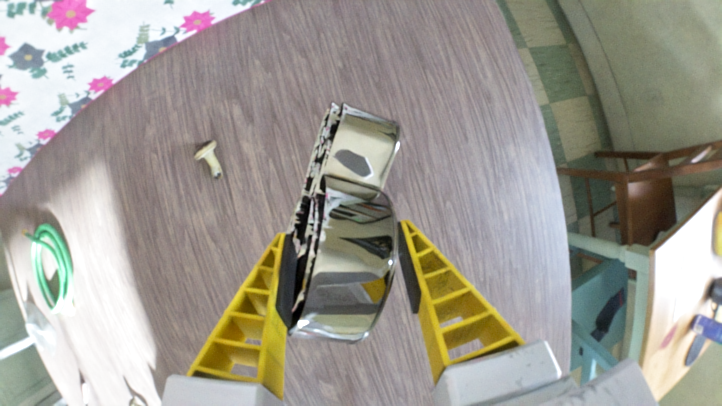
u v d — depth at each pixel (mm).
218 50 363
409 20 362
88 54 253
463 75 368
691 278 404
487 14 360
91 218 379
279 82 368
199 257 384
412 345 394
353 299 80
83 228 380
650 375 426
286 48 364
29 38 142
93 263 385
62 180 374
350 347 393
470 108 371
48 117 305
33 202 376
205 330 392
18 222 379
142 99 366
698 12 346
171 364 398
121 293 389
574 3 962
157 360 398
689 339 423
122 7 219
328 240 78
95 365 403
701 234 395
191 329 392
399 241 94
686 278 403
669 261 401
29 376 787
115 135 370
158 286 387
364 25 362
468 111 371
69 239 382
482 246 384
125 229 381
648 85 760
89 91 333
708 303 416
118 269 386
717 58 354
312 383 398
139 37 295
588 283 710
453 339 67
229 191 377
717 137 468
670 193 692
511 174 377
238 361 68
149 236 382
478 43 364
